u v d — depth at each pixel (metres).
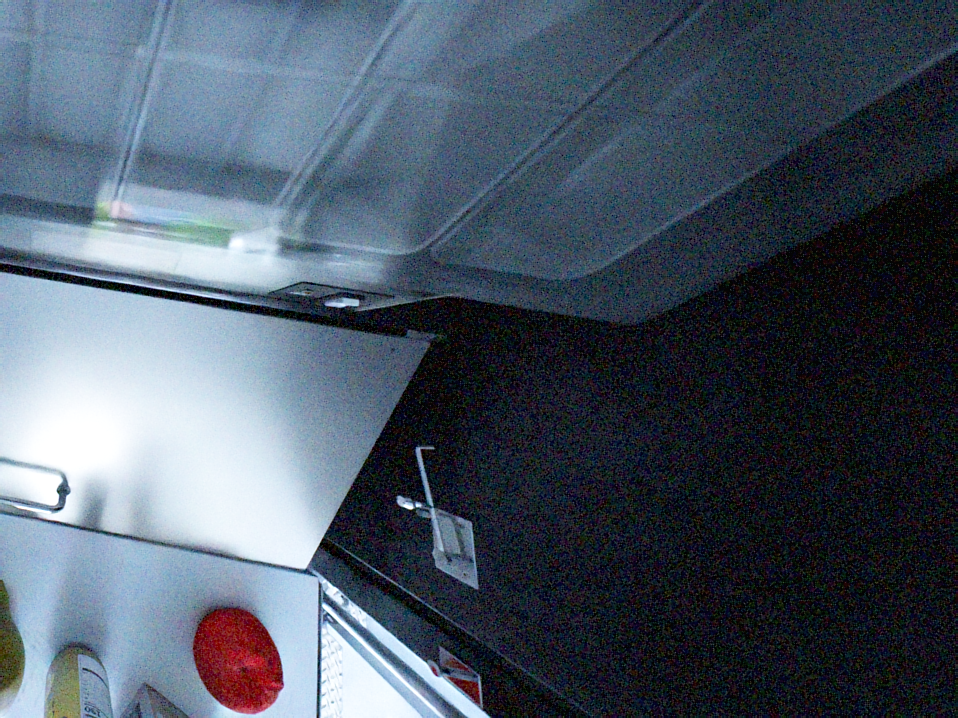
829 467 0.178
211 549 0.428
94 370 0.381
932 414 0.160
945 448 0.156
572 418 0.270
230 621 0.382
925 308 0.166
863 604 0.164
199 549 0.430
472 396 0.338
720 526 0.202
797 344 0.193
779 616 0.181
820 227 0.195
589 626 0.239
